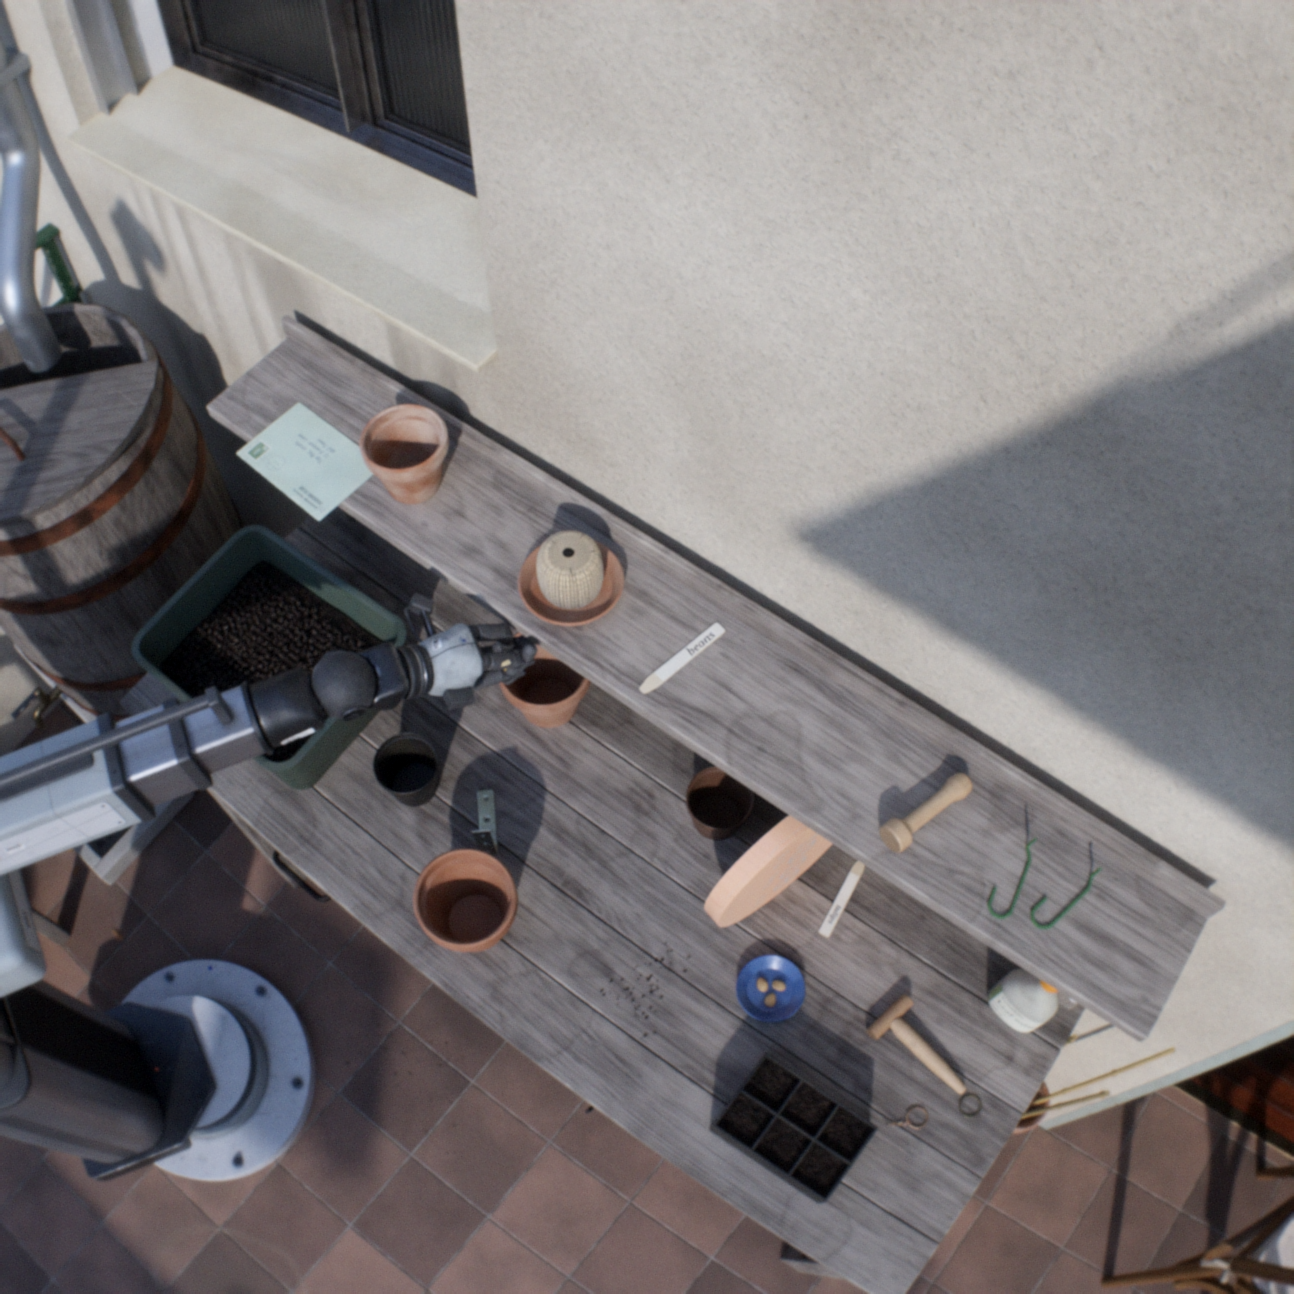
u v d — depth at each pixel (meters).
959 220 0.775
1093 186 0.682
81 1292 1.870
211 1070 2.032
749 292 0.972
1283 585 0.809
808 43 0.739
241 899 2.364
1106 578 0.941
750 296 0.975
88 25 1.476
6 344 1.816
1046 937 1.132
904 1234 1.283
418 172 1.485
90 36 1.493
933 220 0.790
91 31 1.488
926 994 1.452
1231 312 0.679
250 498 2.378
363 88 1.469
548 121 0.964
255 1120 2.069
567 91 0.921
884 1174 1.326
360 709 1.196
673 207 0.952
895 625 1.199
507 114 0.990
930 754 1.242
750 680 1.288
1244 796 1.014
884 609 1.191
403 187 1.467
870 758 1.239
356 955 2.310
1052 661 1.070
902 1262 1.263
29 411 1.660
